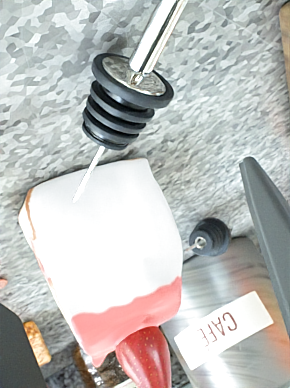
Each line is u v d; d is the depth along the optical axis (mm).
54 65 185
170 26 175
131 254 256
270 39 239
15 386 137
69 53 183
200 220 422
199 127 280
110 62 182
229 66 242
